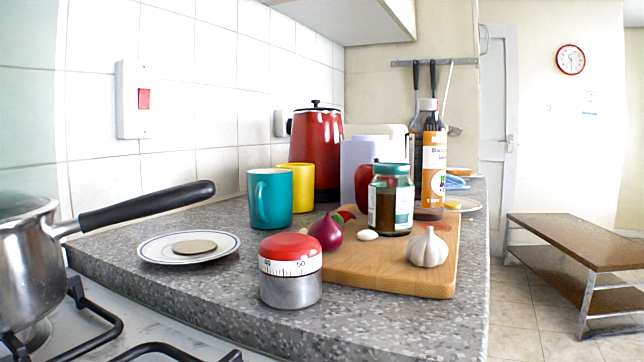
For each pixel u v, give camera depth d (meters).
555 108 2.618
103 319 0.326
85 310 0.339
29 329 0.270
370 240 0.460
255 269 0.405
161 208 0.316
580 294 1.695
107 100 0.539
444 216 0.585
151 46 0.610
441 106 1.320
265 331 0.295
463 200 0.750
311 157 0.783
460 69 1.265
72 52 0.464
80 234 0.505
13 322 0.212
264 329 0.295
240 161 0.896
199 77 0.738
